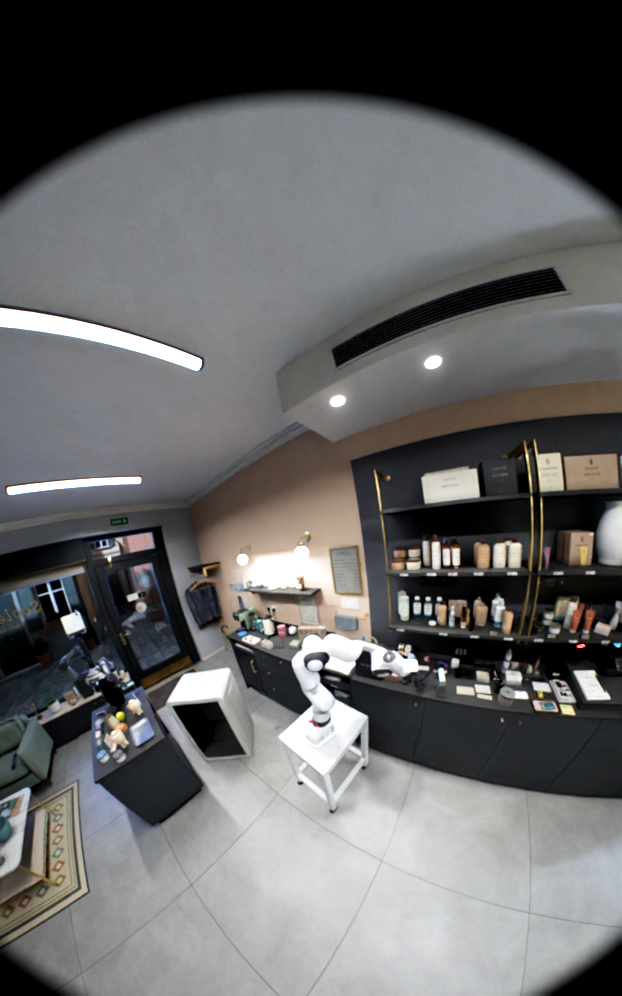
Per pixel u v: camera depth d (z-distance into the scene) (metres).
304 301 0.429
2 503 0.769
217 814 0.935
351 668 1.373
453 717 0.868
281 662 1.742
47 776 0.797
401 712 1.086
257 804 1.031
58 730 1.238
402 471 1.125
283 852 0.688
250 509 2.134
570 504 0.575
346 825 0.825
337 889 0.448
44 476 0.860
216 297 0.352
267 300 0.407
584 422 0.396
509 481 0.663
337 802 0.999
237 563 2.575
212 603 3.127
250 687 2.494
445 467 0.962
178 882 0.426
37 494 0.990
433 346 0.447
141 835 0.659
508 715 0.664
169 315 0.361
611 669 0.406
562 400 0.436
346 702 1.426
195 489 2.527
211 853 0.650
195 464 1.773
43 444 0.613
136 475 1.555
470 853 0.429
